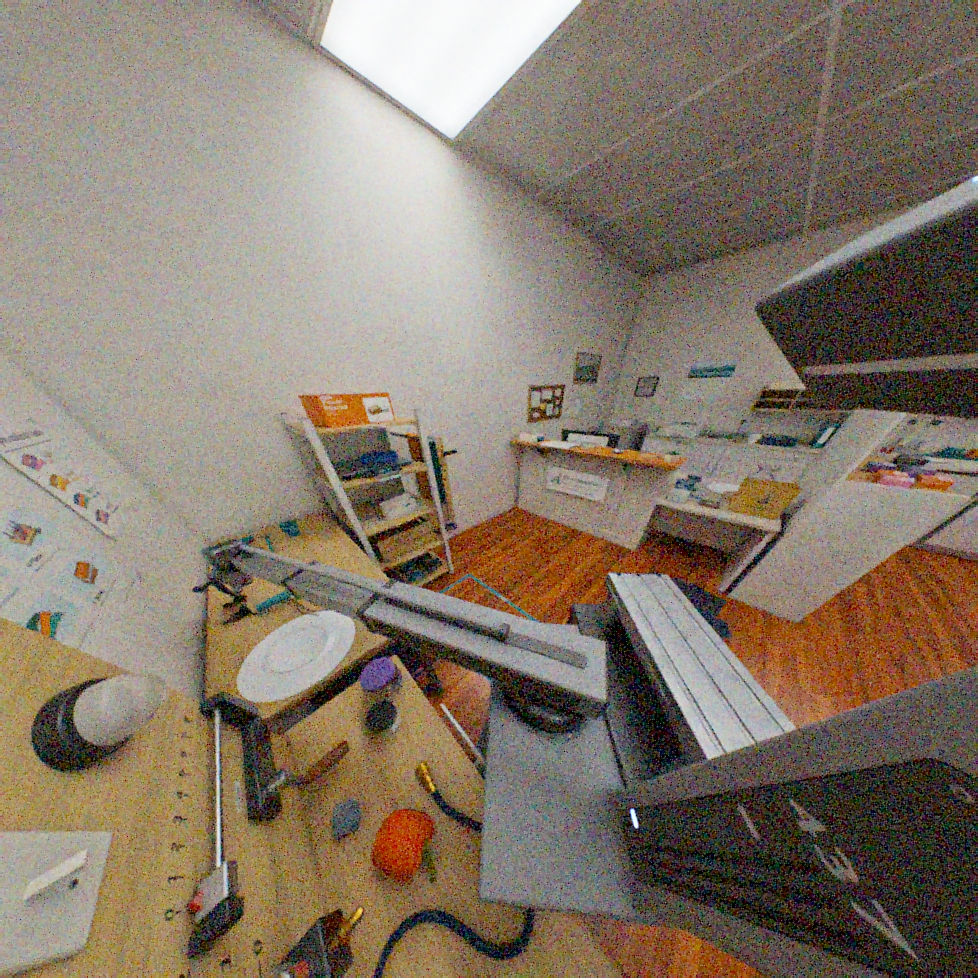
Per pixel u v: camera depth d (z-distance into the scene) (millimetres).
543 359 2269
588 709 329
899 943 82
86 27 627
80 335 785
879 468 1211
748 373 2607
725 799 148
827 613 1529
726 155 1311
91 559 554
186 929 216
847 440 1282
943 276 54
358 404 1052
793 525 1303
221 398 1041
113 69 665
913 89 1033
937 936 75
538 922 350
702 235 2024
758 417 2703
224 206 861
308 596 517
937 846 75
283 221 959
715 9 794
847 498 1118
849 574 1224
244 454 1163
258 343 1047
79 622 449
